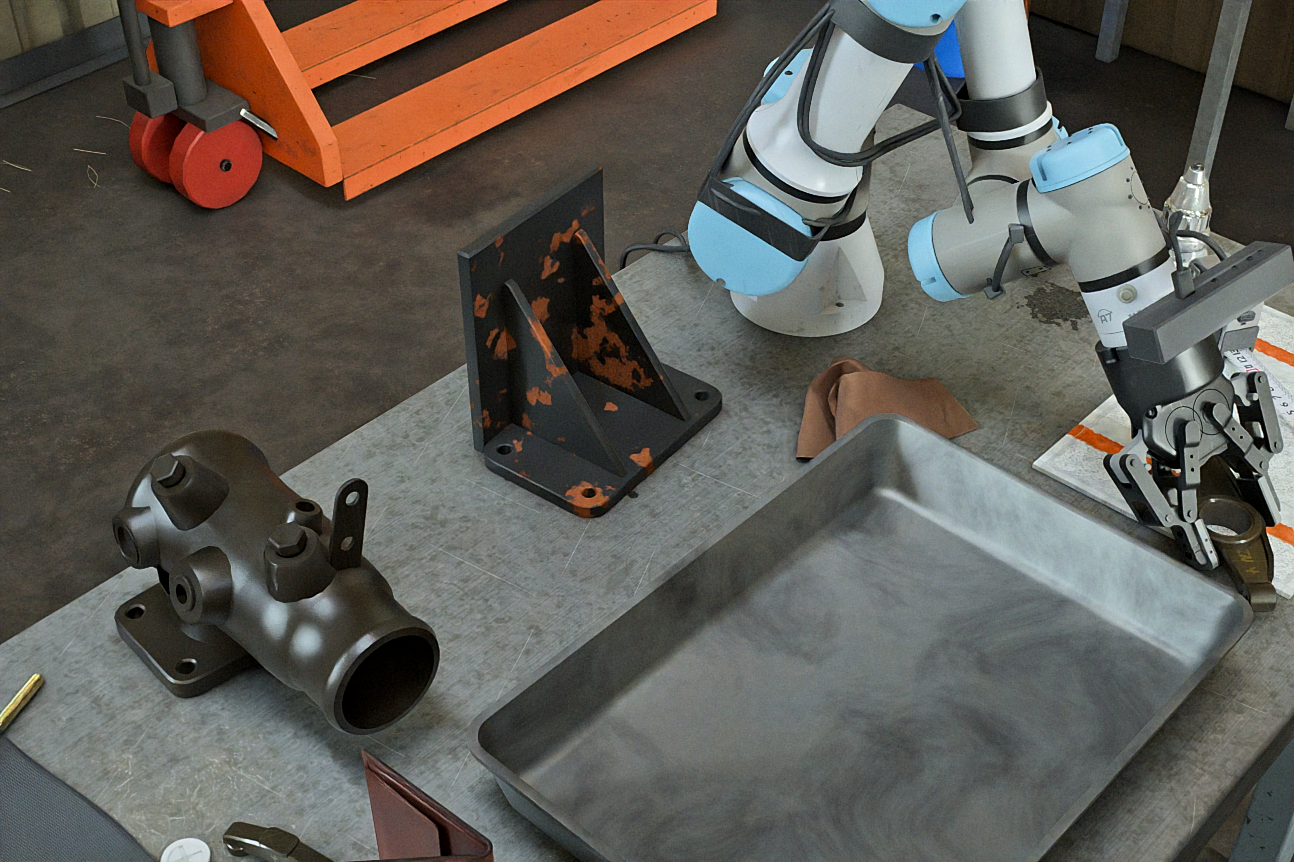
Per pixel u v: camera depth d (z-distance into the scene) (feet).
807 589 3.823
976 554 3.909
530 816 3.295
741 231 3.978
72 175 10.856
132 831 3.329
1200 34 11.671
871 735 3.498
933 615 3.760
